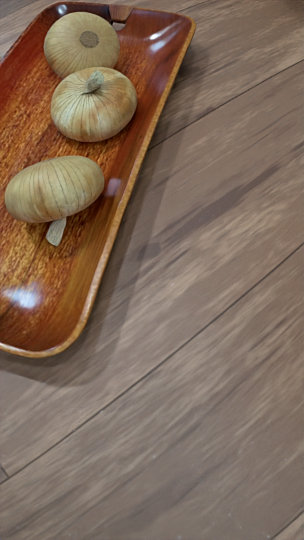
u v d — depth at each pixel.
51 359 0.391
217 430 0.365
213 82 0.532
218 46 0.564
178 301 0.413
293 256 0.432
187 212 0.452
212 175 0.472
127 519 0.333
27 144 0.478
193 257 0.432
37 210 0.368
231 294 0.416
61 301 0.388
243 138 0.493
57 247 0.423
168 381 0.383
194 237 0.441
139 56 0.536
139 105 0.484
